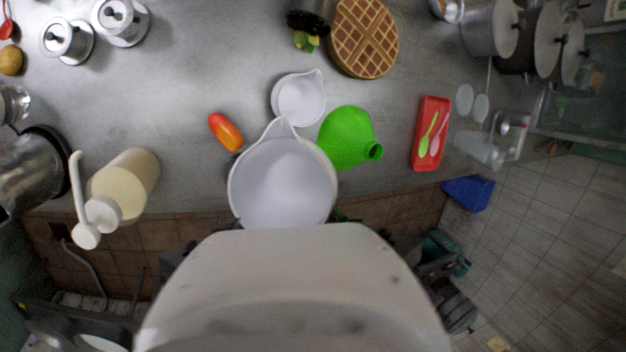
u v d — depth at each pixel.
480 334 0.819
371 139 0.344
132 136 0.417
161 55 0.370
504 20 0.229
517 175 0.843
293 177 0.222
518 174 0.835
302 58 0.377
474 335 0.837
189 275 0.074
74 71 0.370
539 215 0.669
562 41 0.185
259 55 0.375
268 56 0.376
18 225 1.457
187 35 0.360
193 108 0.404
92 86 0.382
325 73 0.386
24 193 0.292
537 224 0.675
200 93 0.395
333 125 0.398
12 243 1.347
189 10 0.345
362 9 0.309
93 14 0.278
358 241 0.080
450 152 0.450
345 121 0.385
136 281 1.692
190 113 0.407
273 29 0.359
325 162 0.152
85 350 1.102
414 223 1.616
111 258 1.602
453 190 1.331
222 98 0.399
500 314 0.797
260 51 0.372
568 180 0.512
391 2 0.330
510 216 0.879
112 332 1.096
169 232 1.516
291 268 0.065
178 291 0.064
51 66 0.362
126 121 0.407
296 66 0.382
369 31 0.327
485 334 0.799
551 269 0.545
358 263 0.061
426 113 0.410
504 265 0.866
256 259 0.078
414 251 0.085
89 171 0.439
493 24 0.243
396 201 1.512
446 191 1.416
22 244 1.461
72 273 1.680
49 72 0.366
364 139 0.349
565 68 0.231
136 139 0.420
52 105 0.389
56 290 1.762
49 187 0.359
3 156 0.276
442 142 0.416
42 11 0.321
